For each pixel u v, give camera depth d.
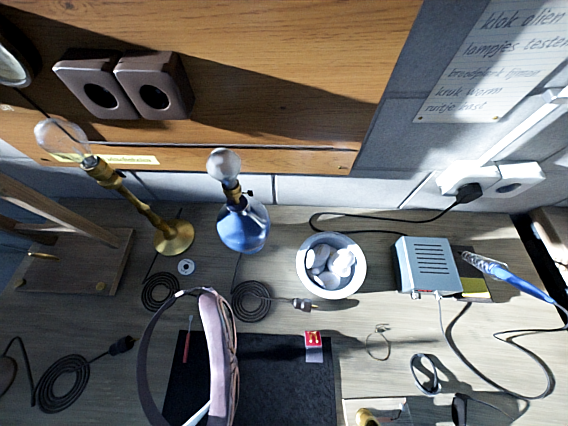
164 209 0.771
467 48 0.327
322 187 0.657
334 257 0.600
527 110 0.409
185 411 0.523
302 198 0.718
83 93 0.350
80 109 0.436
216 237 0.719
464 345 0.566
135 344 0.592
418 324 0.589
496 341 0.568
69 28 0.318
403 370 0.546
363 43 0.308
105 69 0.317
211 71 0.354
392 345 0.570
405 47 0.329
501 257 0.659
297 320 0.604
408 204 0.709
